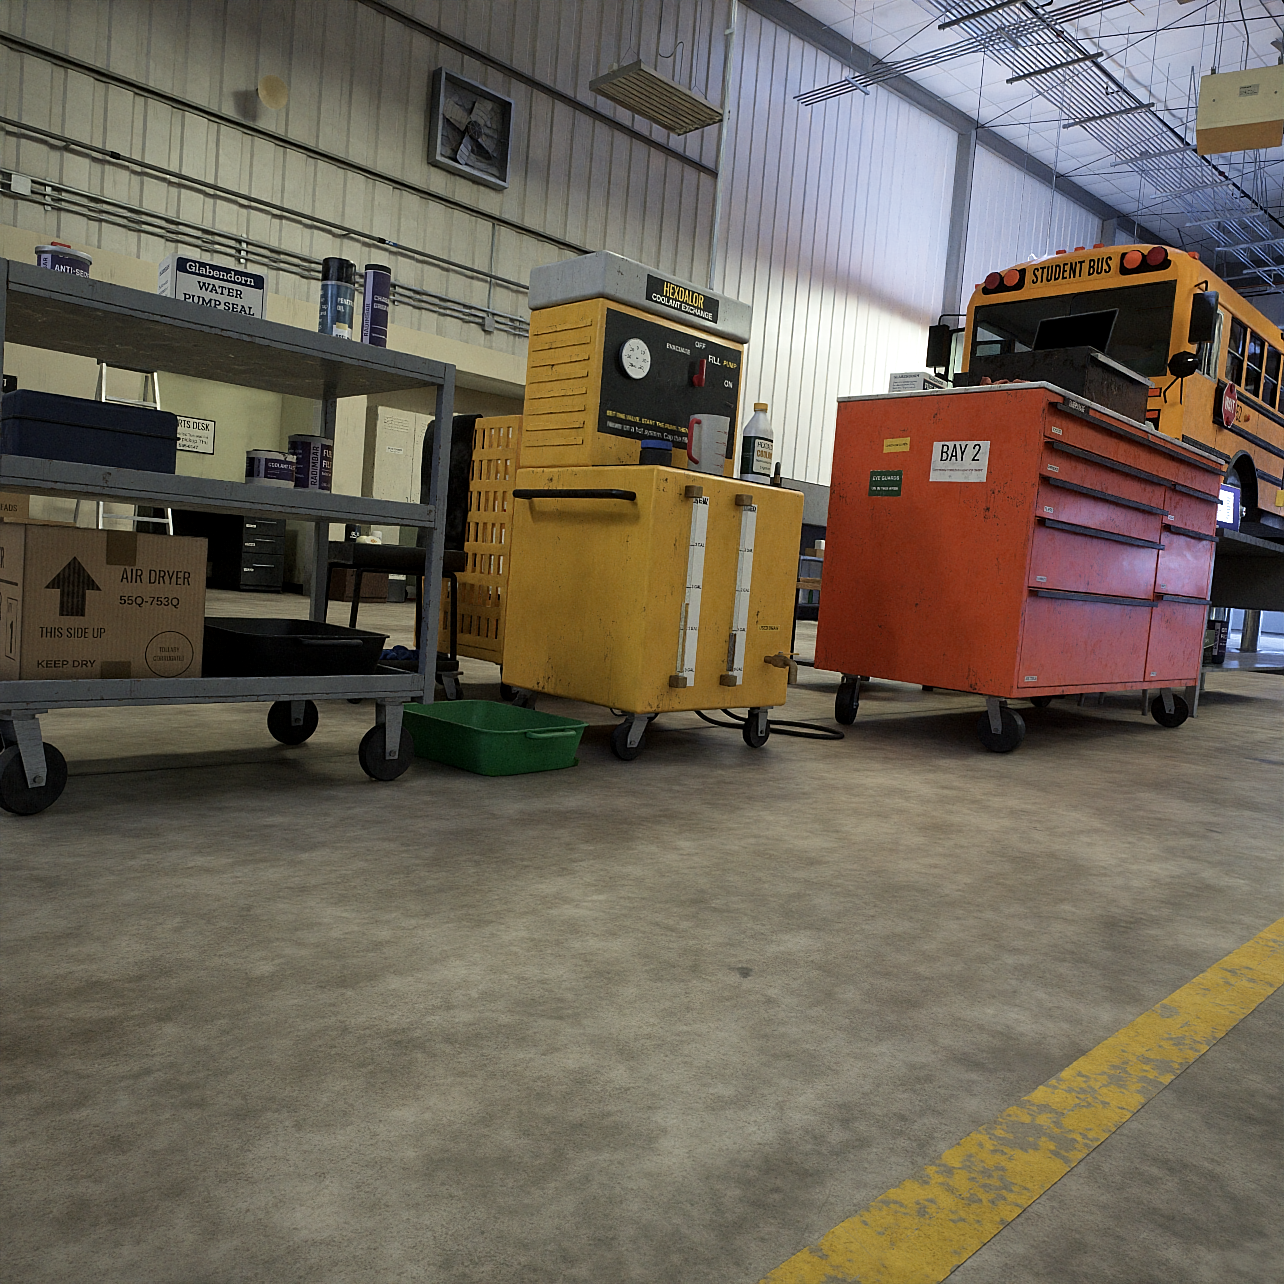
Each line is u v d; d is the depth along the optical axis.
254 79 8.952
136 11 8.219
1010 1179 0.866
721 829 2.001
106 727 2.522
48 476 1.639
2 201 7.731
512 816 1.970
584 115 11.521
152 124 8.393
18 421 1.667
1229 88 9.402
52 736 2.363
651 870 1.688
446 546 3.629
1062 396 3.221
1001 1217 0.812
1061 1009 1.243
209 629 2.099
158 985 1.108
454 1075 0.968
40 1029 0.989
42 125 7.846
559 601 2.794
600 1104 0.937
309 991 1.125
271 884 1.466
